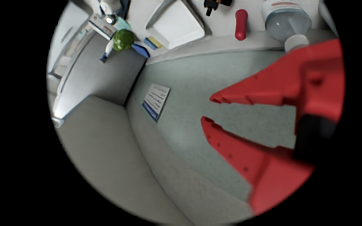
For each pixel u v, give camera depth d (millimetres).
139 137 300
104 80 485
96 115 263
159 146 216
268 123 109
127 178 110
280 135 87
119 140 233
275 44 141
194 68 297
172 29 308
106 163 111
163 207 74
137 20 298
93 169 70
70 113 140
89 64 377
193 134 182
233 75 198
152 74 528
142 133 300
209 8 133
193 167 136
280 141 83
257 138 108
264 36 167
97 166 85
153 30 324
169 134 220
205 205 73
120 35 342
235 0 141
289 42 67
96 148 128
